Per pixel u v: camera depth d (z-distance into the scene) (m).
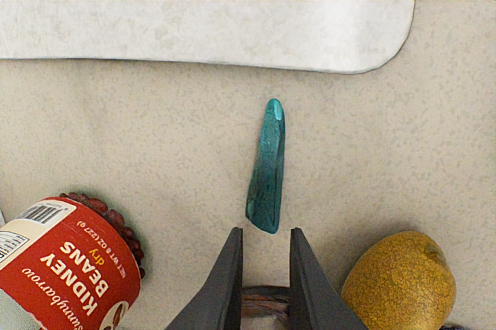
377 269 0.124
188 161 0.164
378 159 0.138
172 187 0.173
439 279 0.111
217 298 0.074
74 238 0.154
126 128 0.167
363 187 0.145
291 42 0.112
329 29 0.107
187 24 0.119
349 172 0.144
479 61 0.112
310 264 0.085
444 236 0.143
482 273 0.145
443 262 0.119
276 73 0.136
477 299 0.151
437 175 0.134
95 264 0.154
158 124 0.161
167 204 0.179
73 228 0.157
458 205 0.136
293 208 0.159
